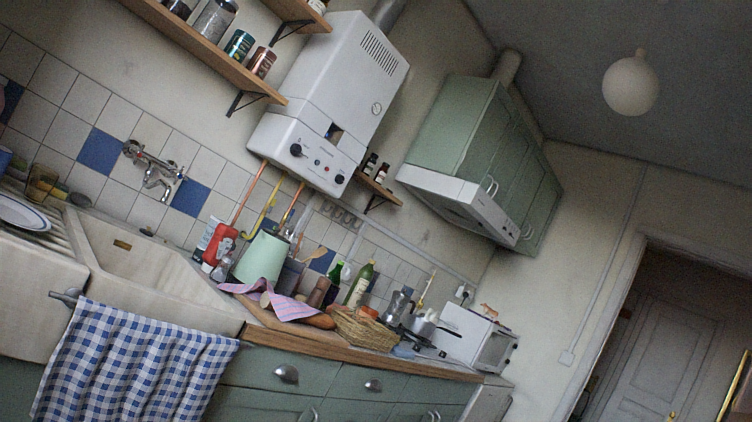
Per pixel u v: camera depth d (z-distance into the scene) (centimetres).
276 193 172.0
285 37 155.7
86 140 116.7
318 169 155.9
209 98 142.4
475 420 233.1
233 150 154.5
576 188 296.1
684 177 252.0
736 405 115.9
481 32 236.0
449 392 201.6
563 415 241.1
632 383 374.8
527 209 264.3
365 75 158.7
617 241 264.0
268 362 116.5
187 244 150.4
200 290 118.8
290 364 122.3
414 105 214.3
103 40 112.4
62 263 69.9
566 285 274.6
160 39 124.6
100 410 75.1
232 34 141.1
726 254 218.5
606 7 168.2
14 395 68.8
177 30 113.5
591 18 180.1
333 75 148.8
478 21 230.0
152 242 128.1
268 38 151.1
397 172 219.0
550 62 231.1
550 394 252.2
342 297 214.9
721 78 162.4
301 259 190.1
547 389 254.6
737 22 130.5
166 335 82.9
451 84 221.1
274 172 169.5
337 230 200.4
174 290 127.1
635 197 267.0
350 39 149.2
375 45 157.8
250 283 136.1
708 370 335.3
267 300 122.0
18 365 68.9
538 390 257.6
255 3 143.2
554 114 284.1
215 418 108.1
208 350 91.8
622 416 366.6
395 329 202.8
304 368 127.1
